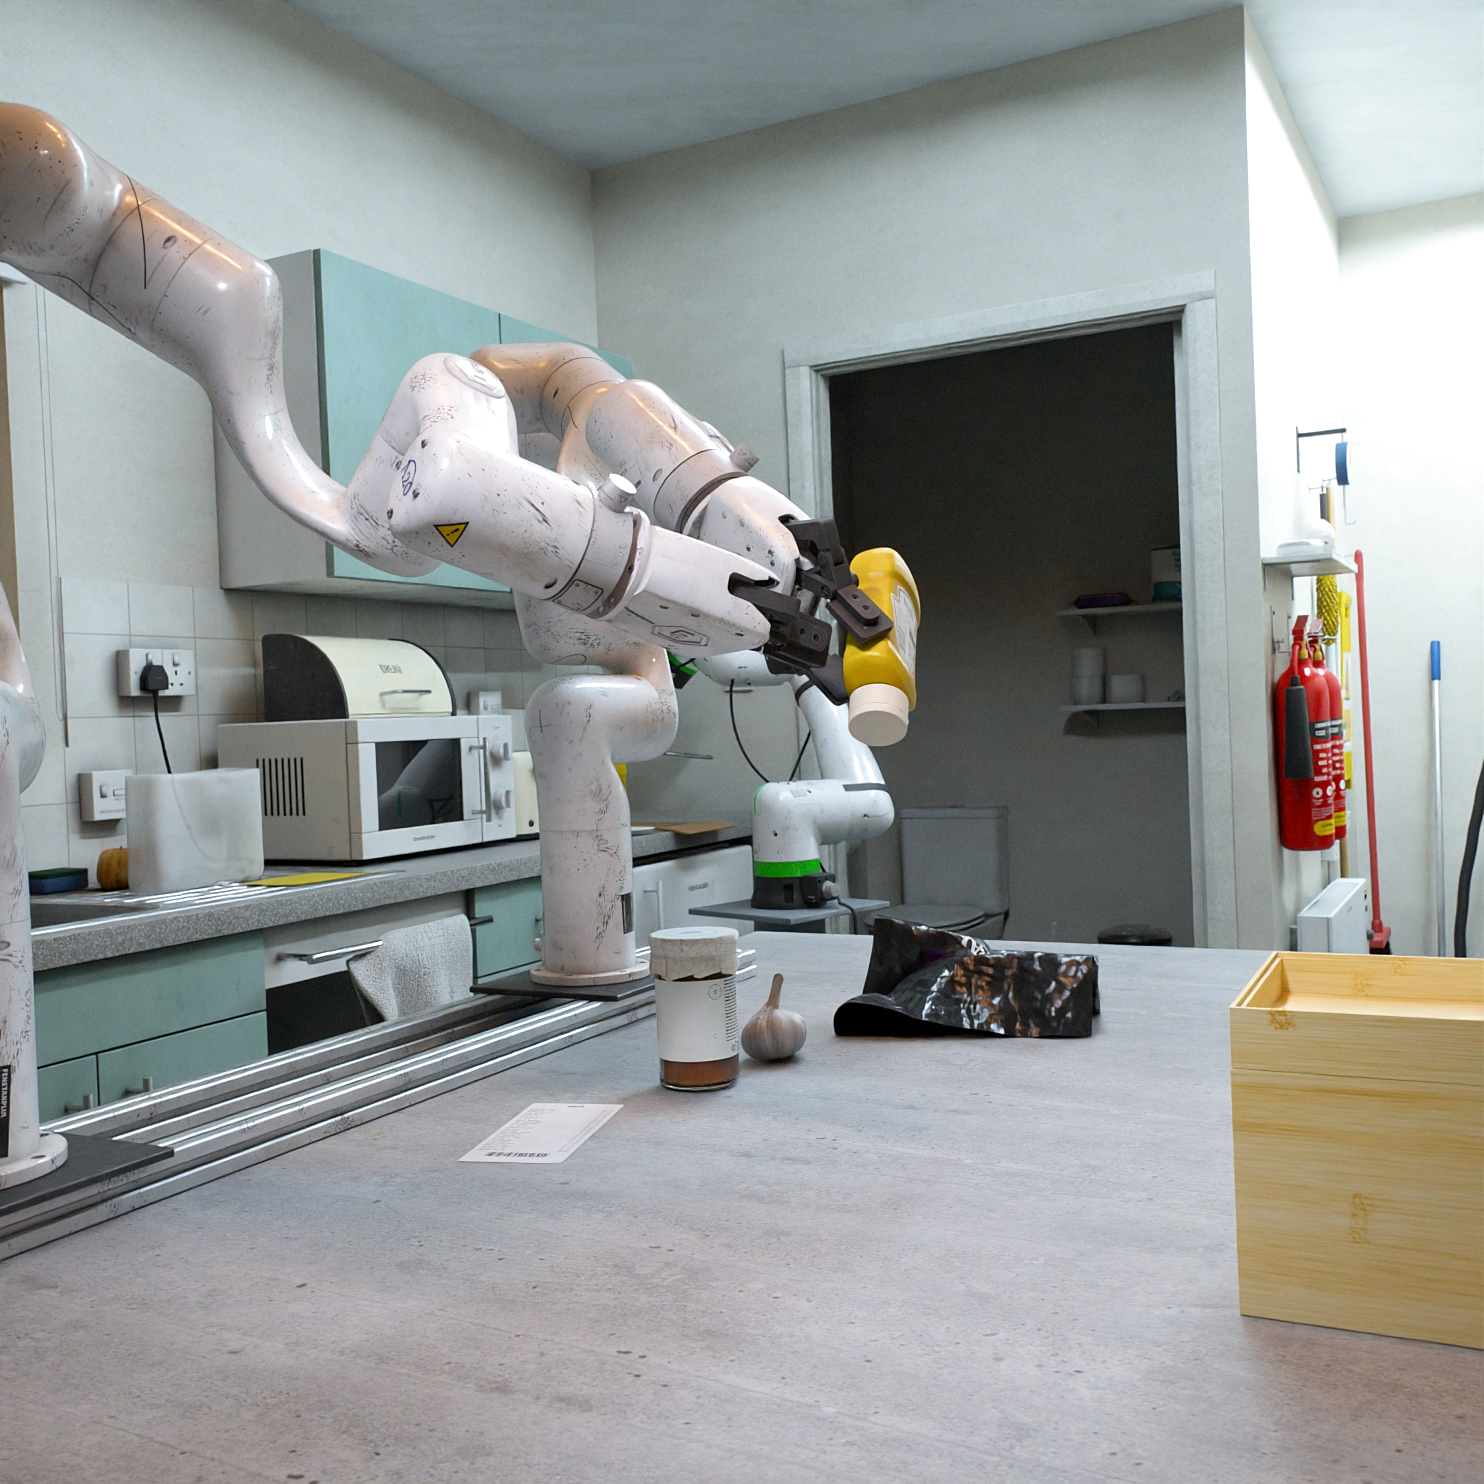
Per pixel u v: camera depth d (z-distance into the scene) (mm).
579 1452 617
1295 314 3965
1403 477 4819
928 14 3333
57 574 2642
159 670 2748
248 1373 707
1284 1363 675
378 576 2928
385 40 3357
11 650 1021
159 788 2382
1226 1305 741
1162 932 5043
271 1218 931
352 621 3280
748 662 3227
